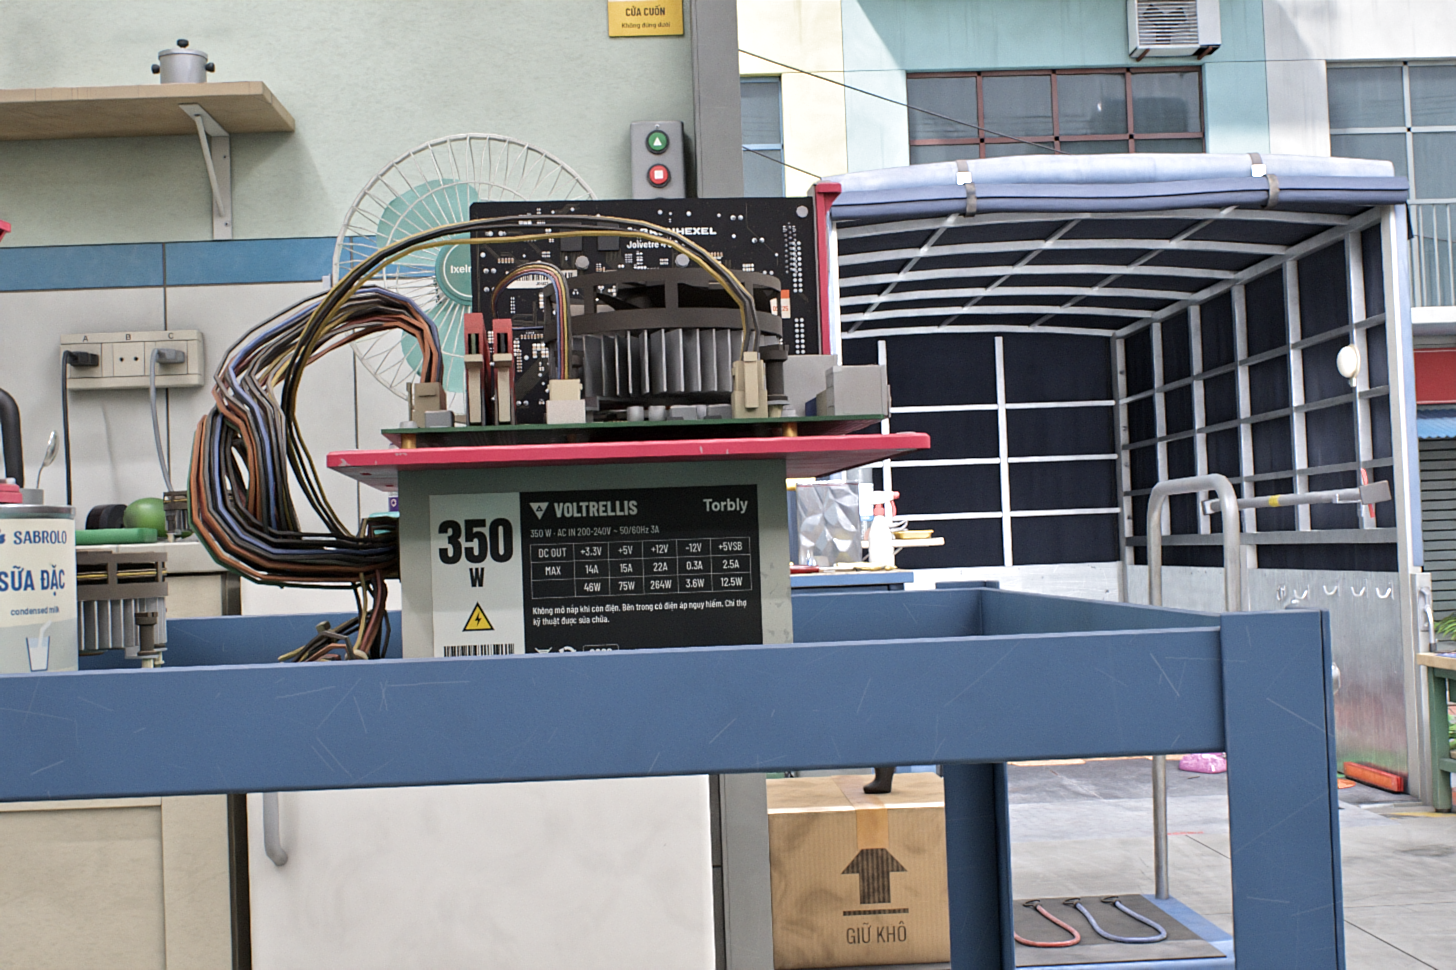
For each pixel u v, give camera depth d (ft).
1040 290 24.532
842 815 9.102
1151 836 16.061
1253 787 1.579
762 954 7.605
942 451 28.825
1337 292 19.796
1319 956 1.575
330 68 7.972
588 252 2.548
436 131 7.978
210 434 2.099
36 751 1.552
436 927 6.121
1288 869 1.577
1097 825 16.690
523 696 1.569
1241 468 22.675
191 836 6.297
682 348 2.178
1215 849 15.277
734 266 2.570
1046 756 1.584
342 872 6.117
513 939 6.129
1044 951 9.254
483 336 2.105
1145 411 27.604
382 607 2.150
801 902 9.079
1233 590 9.146
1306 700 1.584
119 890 6.307
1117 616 2.255
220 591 6.335
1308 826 1.579
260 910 6.102
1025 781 20.027
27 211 7.900
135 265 7.908
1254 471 22.662
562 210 2.547
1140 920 9.874
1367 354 18.936
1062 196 17.379
